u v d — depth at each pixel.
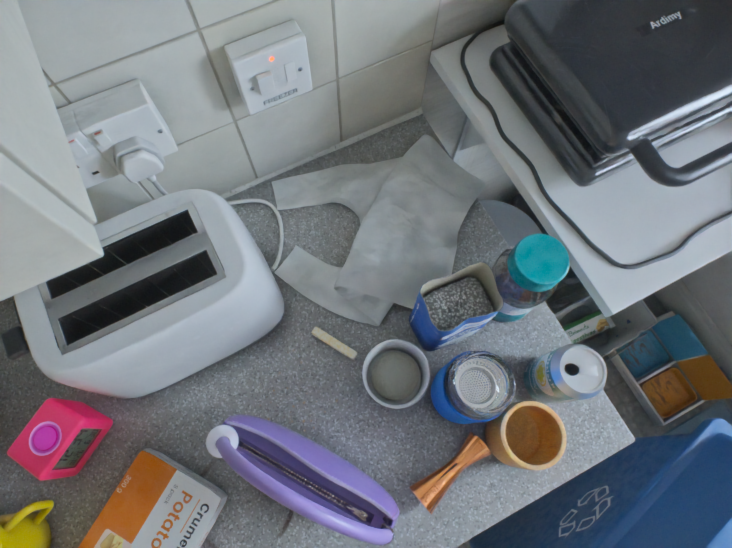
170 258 0.530
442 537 0.613
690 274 1.496
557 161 0.639
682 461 0.827
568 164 0.600
